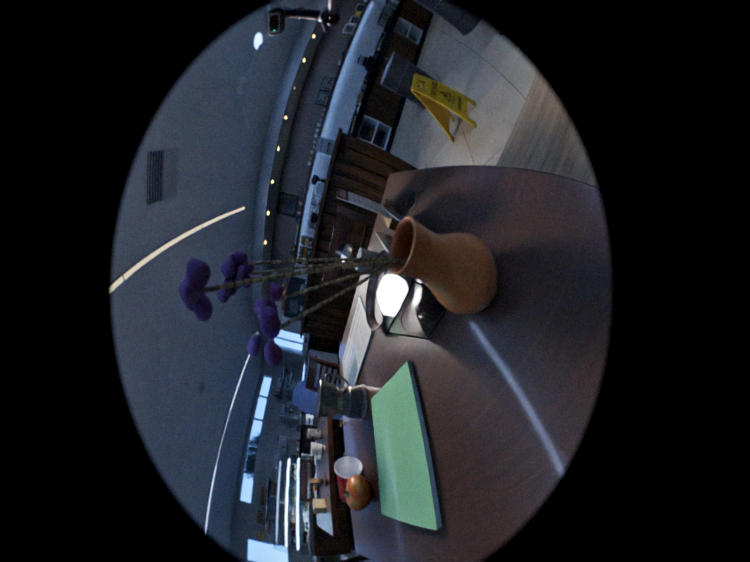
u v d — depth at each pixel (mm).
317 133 3134
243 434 3432
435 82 830
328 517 521
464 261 118
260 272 121
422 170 329
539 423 66
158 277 857
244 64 952
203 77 549
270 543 1606
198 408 1541
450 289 128
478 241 123
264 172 2762
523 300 109
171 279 1066
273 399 4946
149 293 742
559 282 74
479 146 868
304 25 1377
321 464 893
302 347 5950
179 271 1192
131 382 418
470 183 189
